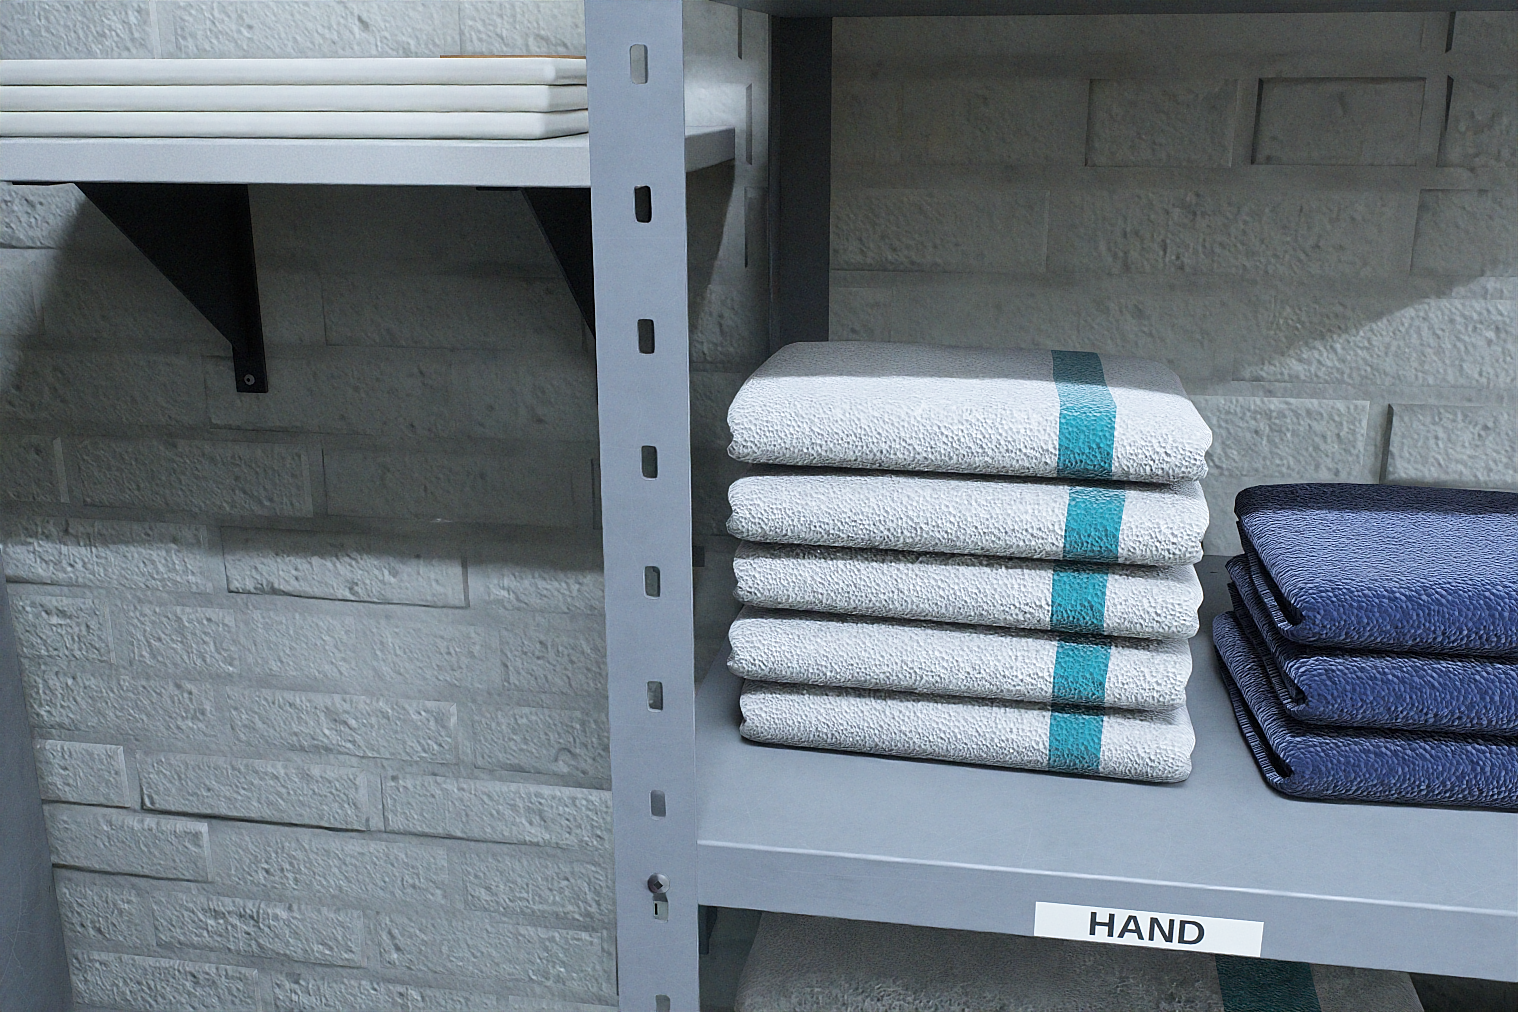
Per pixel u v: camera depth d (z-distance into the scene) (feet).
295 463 3.597
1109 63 3.023
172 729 3.899
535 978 3.924
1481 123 2.920
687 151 2.713
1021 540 2.056
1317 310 3.083
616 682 1.954
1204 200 3.061
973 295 3.205
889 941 2.583
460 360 3.462
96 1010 4.235
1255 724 2.320
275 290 3.489
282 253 3.460
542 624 3.624
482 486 3.528
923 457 2.073
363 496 3.590
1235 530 3.237
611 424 1.850
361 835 3.899
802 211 3.145
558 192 2.886
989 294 3.199
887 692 2.231
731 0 2.315
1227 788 2.156
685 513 1.867
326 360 3.517
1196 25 2.960
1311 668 2.063
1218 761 2.240
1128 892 1.920
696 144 2.786
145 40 3.351
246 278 3.449
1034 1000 2.413
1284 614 2.139
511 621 3.637
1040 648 2.130
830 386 2.174
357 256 3.430
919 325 3.241
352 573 3.657
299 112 2.570
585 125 2.732
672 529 1.877
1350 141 2.967
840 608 2.179
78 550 3.778
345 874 3.933
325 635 3.733
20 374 3.672
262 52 3.326
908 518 2.078
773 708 2.245
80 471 3.720
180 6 3.331
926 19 3.050
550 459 3.491
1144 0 2.349
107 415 3.665
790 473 2.170
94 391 3.650
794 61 3.059
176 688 3.862
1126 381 2.239
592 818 3.746
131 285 3.547
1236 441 3.188
